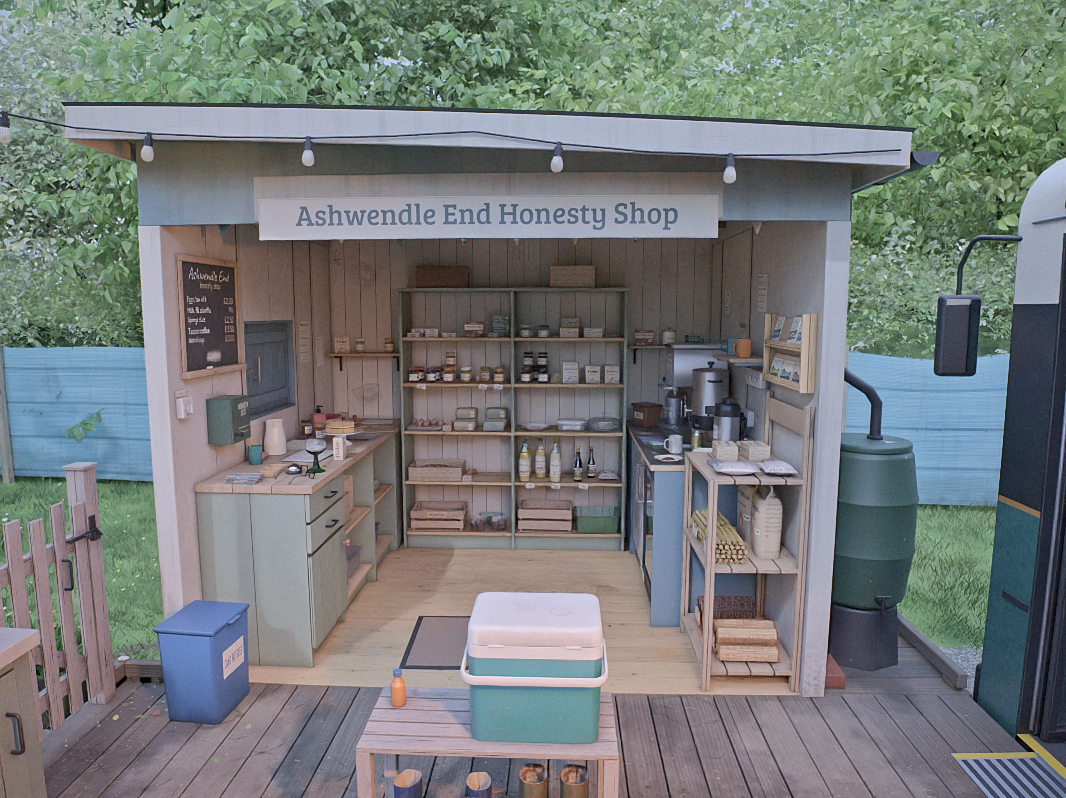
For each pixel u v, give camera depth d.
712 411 3.811
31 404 8.114
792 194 2.801
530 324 5.108
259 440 3.948
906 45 7.076
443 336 4.871
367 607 4.013
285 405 4.373
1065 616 2.585
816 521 2.954
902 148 2.450
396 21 9.675
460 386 4.869
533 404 5.176
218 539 3.259
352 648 3.516
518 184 2.830
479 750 1.868
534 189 2.830
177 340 3.082
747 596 3.559
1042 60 6.914
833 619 3.350
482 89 7.656
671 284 5.035
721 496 3.668
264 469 3.491
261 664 3.325
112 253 8.280
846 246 2.815
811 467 2.970
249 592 3.283
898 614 3.662
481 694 1.887
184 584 3.140
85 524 2.861
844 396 6.969
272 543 3.249
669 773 2.547
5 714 1.766
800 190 2.798
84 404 8.069
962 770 2.521
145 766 2.552
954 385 6.906
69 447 8.138
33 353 8.021
